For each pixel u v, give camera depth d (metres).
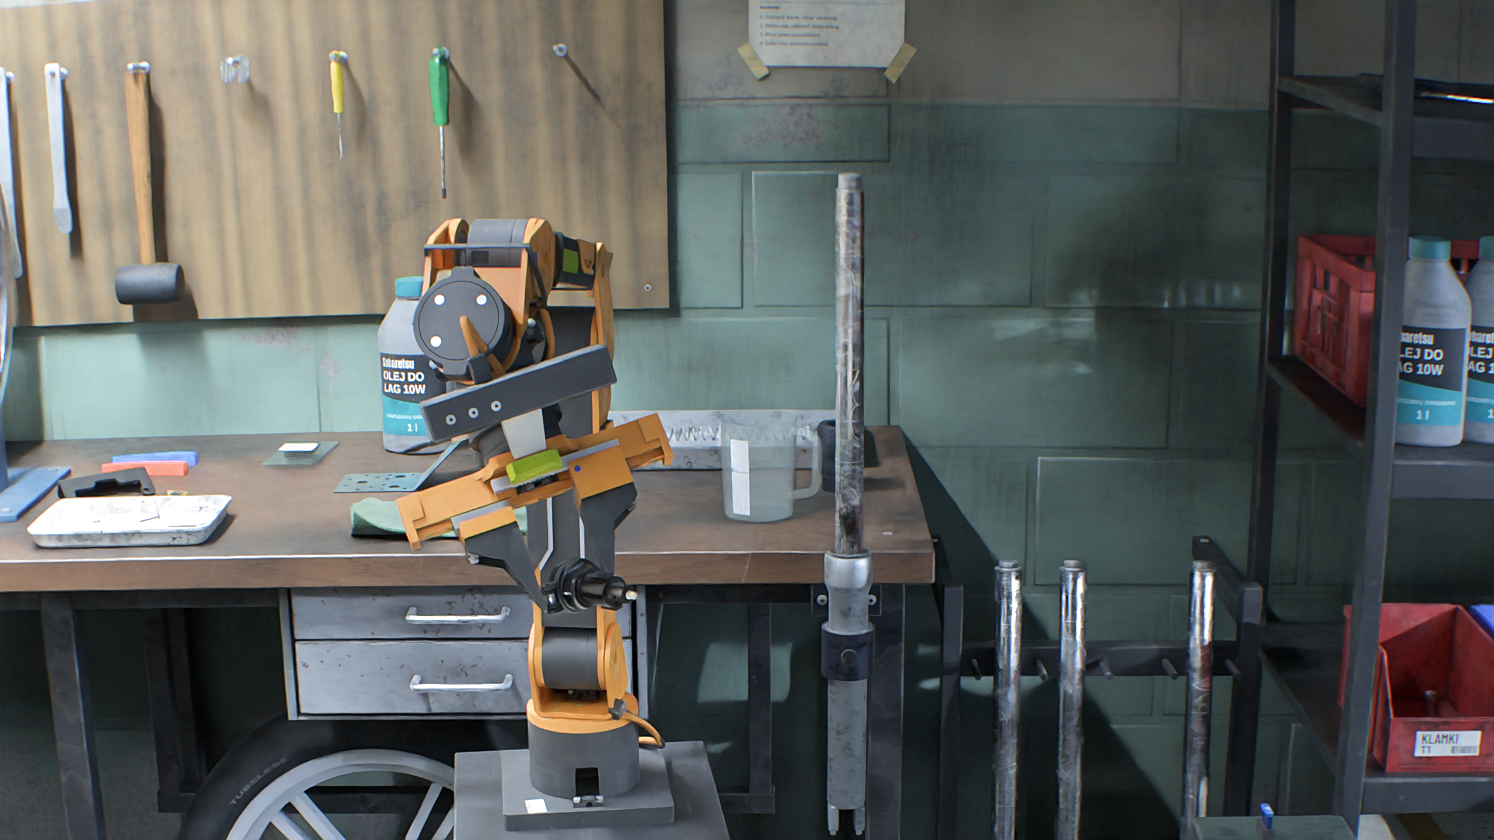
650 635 2.645
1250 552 2.931
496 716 2.603
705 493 2.708
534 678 1.801
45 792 3.303
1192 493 3.052
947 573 2.914
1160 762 3.199
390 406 2.918
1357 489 3.036
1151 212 2.913
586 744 1.814
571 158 2.910
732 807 2.897
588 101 2.881
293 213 2.953
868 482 2.744
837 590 2.411
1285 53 2.672
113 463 2.875
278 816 2.862
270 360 3.048
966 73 2.860
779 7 2.837
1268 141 2.744
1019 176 2.907
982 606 3.127
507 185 2.927
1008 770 2.774
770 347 3.008
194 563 2.505
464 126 2.901
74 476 2.883
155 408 3.079
